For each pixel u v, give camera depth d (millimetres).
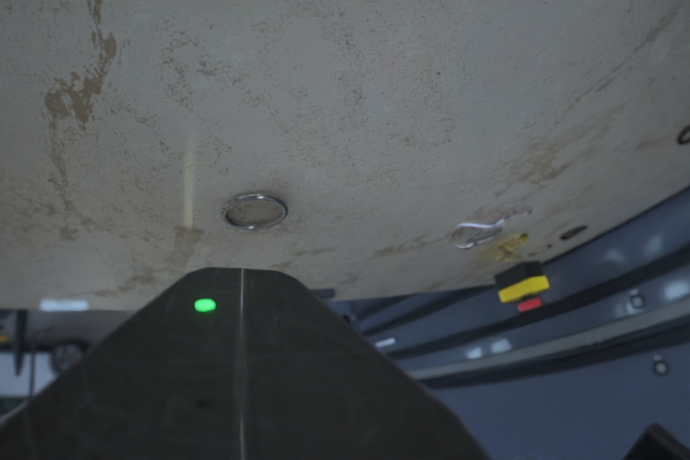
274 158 153
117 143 117
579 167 222
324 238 253
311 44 100
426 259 365
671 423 370
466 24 100
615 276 500
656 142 203
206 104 113
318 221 224
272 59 102
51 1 60
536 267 524
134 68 90
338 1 87
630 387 448
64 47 74
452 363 874
